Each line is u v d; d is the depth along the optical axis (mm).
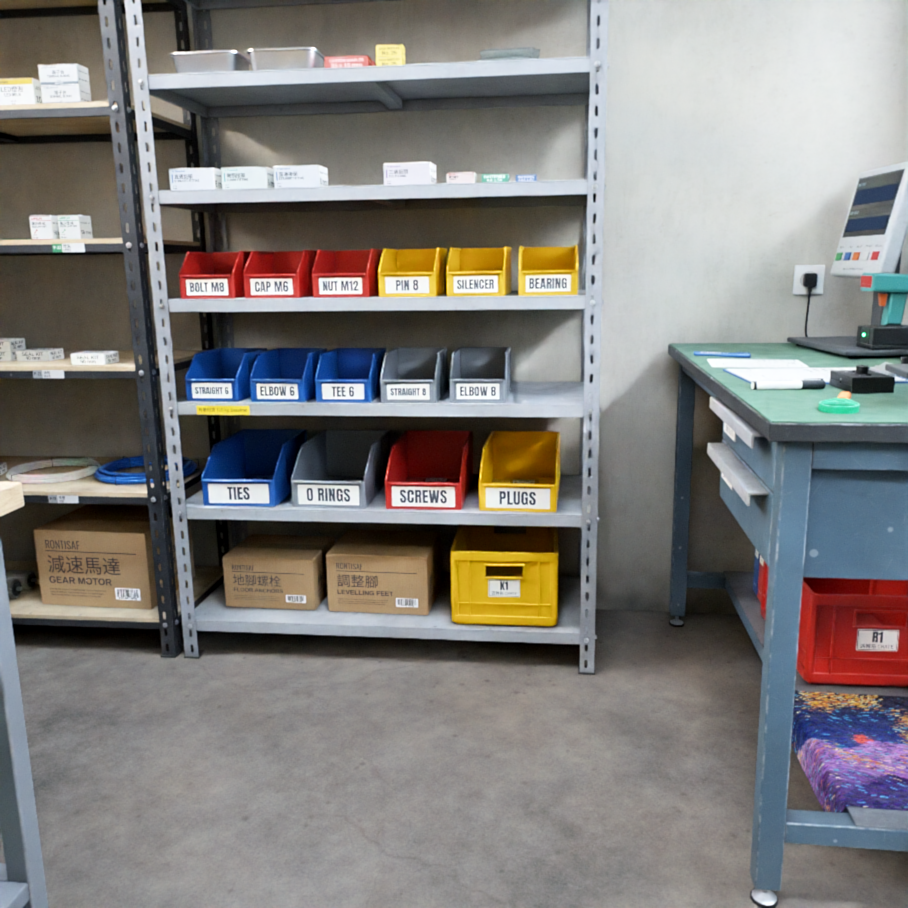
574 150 2525
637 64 2456
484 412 2259
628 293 2595
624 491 2727
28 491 2465
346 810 1804
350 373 2536
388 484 2348
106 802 1846
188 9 2569
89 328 2821
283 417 2808
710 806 1801
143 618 2510
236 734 2103
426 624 2433
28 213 2761
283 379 2321
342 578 2506
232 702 2257
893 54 2376
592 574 2316
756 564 2469
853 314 2533
